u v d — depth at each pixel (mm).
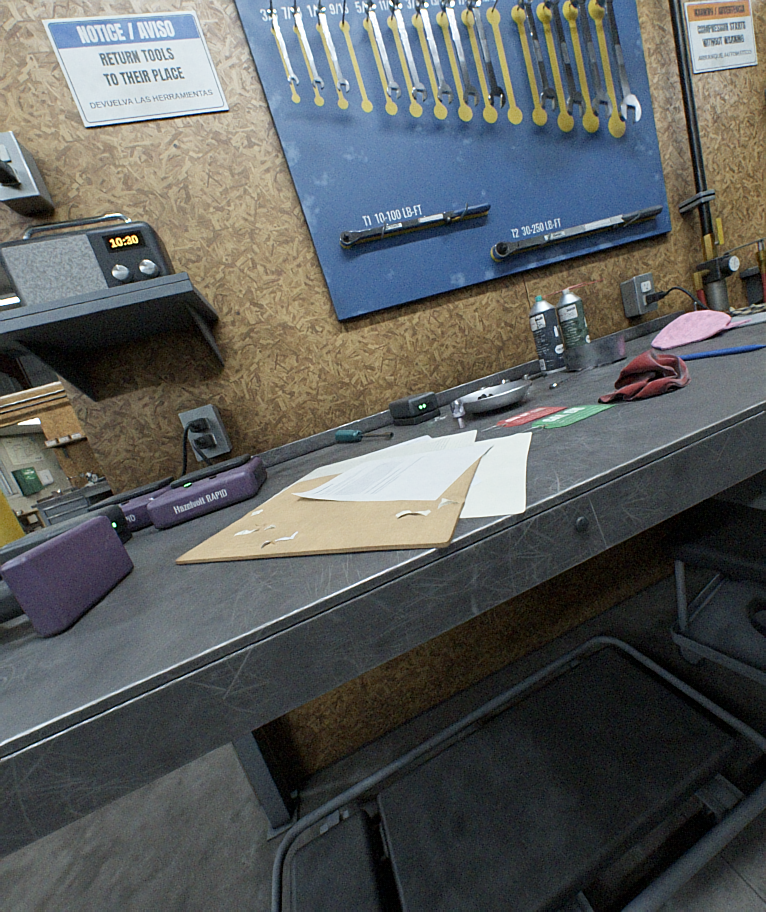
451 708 1029
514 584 236
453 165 896
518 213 955
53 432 4997
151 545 453
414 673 1018
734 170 1164
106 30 703
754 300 1217
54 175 705
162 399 790
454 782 751
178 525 520
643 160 1045
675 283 1142
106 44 705
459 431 548
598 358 737
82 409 752
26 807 172
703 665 910
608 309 1082
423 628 221
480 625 1063
